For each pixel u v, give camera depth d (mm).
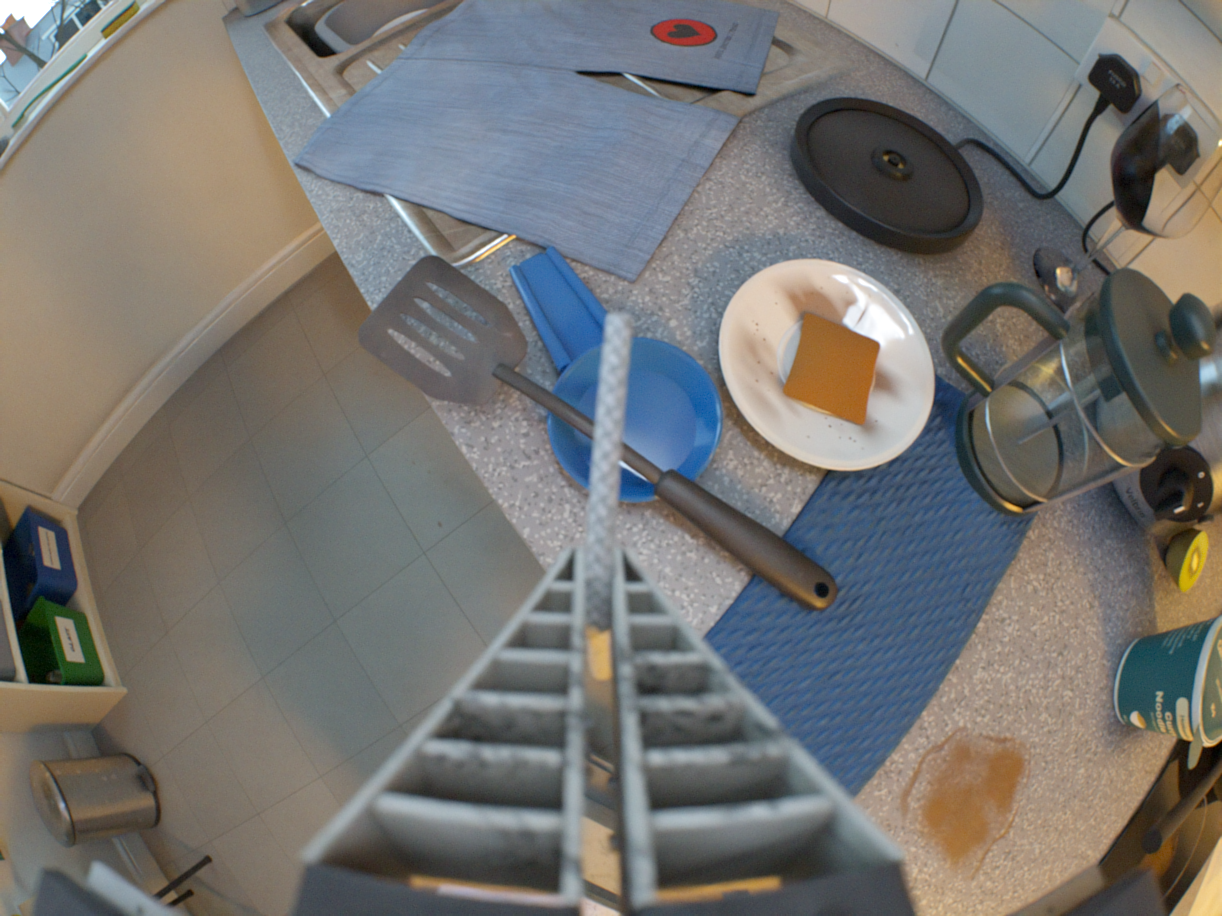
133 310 1090
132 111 683
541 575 1202
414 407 1341
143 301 1102
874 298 338
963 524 296
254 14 632
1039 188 396
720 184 393
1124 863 189
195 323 1317
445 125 431
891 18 411
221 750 1067
